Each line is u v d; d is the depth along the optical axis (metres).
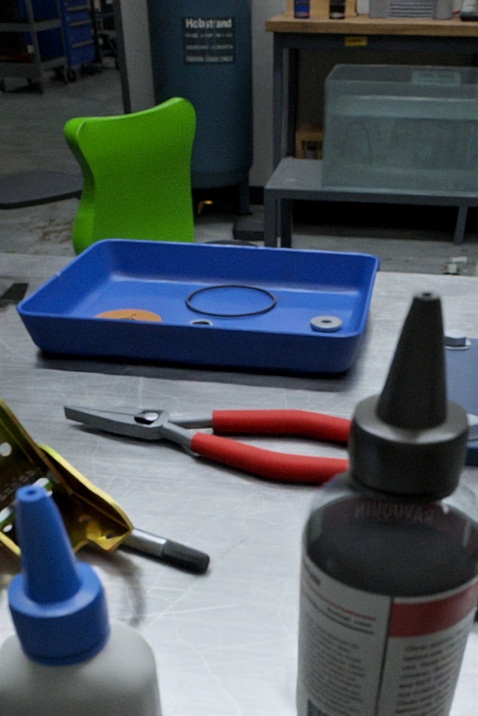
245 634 0.296
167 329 0.465
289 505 0.365
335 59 3.974
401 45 3.385
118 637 0.194
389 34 3.327
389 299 0.586
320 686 0.222
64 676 0.186
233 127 3.810
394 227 4.138
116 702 0.191
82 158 1.481
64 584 0.175
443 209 4.370
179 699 0.270
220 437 0.416
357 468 0.186
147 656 0.197
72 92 7.968
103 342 0.480
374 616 0.194
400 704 0.215
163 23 3.534
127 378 0.472
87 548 0.337
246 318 0.544
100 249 0.593
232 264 0.592
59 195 1.892
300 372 0.477
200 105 3.702
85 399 0.449
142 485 0.378
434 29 3.295
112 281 0.600
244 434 0.419
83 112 6.984
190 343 0.471
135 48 4.051
